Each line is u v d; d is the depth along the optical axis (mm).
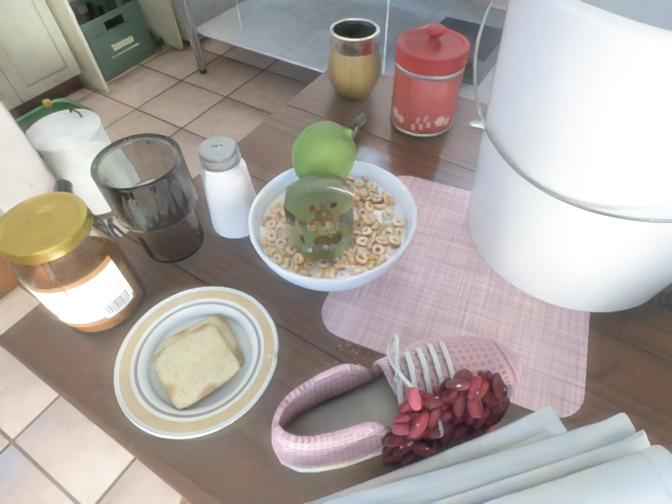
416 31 556
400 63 536
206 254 466
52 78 2205
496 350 333
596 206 310
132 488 1144
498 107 350
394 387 289
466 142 584
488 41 1969
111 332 408
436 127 583
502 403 301
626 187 287
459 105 641
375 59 604
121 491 1139
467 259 455
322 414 331
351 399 338
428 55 516
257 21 2402
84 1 2455
